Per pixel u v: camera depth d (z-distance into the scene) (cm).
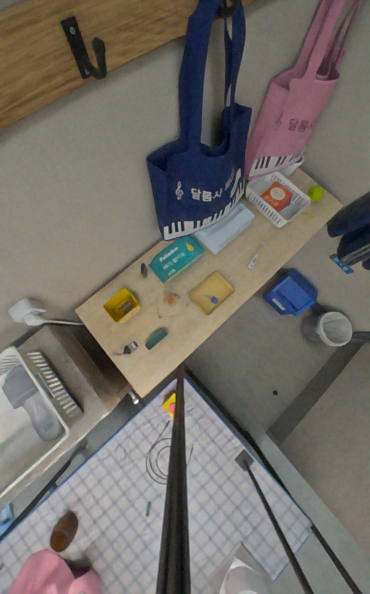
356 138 68.8
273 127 59.1
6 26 16.0
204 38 25.8
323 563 119.1
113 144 33.4
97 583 61.0
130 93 28.7
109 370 70.9
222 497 69.8
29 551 64.3
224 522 67.8
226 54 29.7
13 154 24.6
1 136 22.4
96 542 65.5
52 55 19.2
